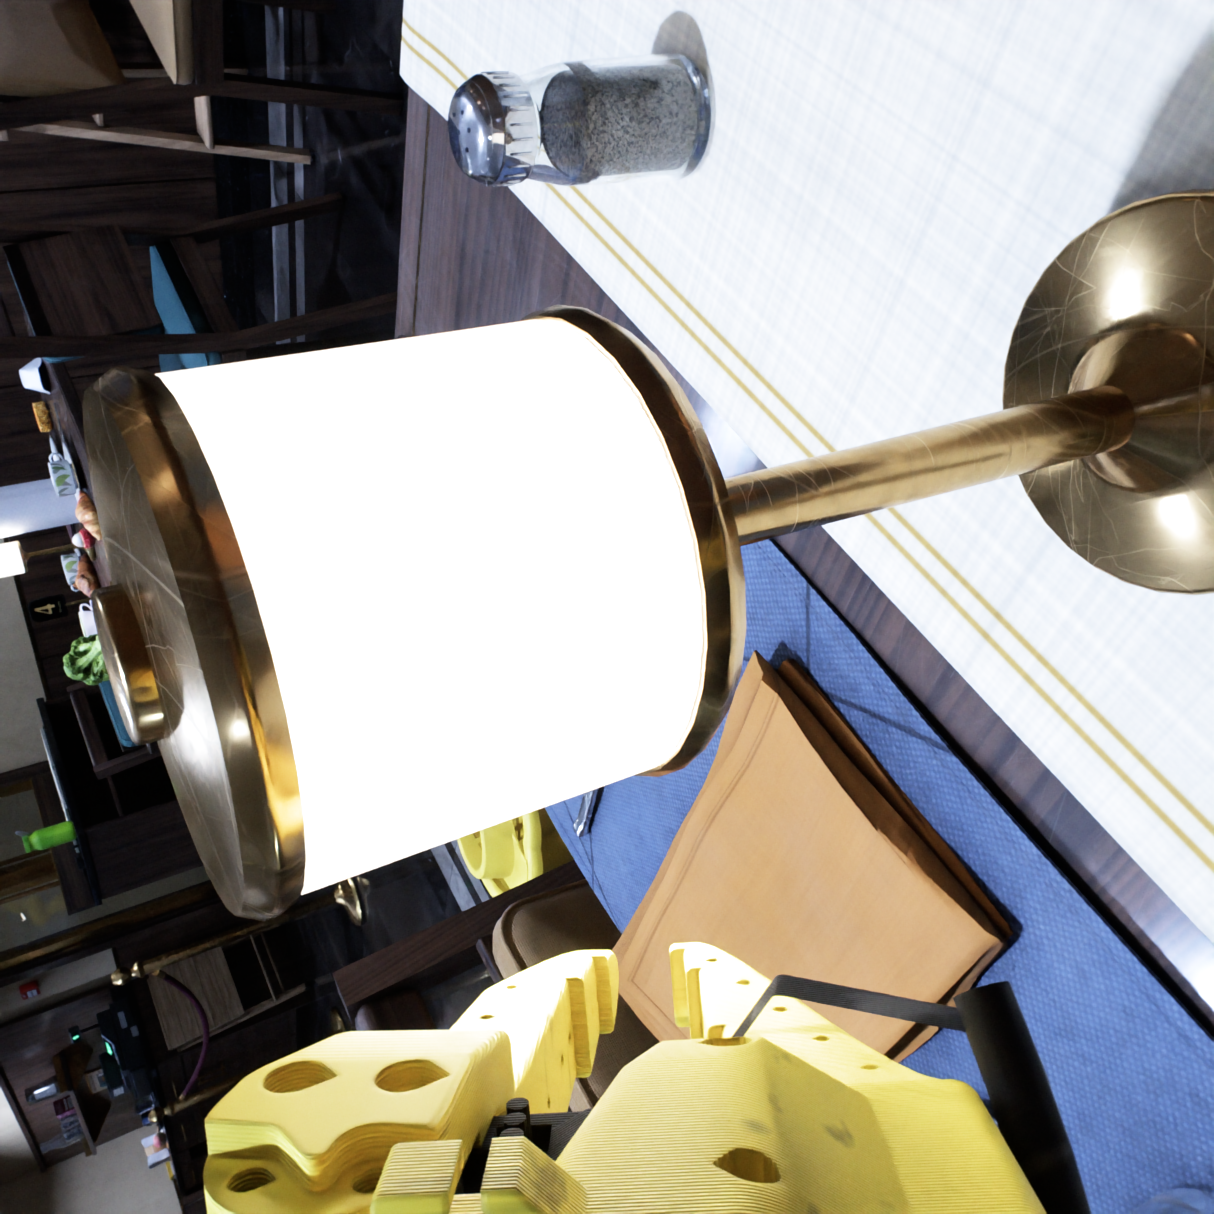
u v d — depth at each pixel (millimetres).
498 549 151
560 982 152
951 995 394
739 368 421
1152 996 326
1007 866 363
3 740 4743
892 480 224
